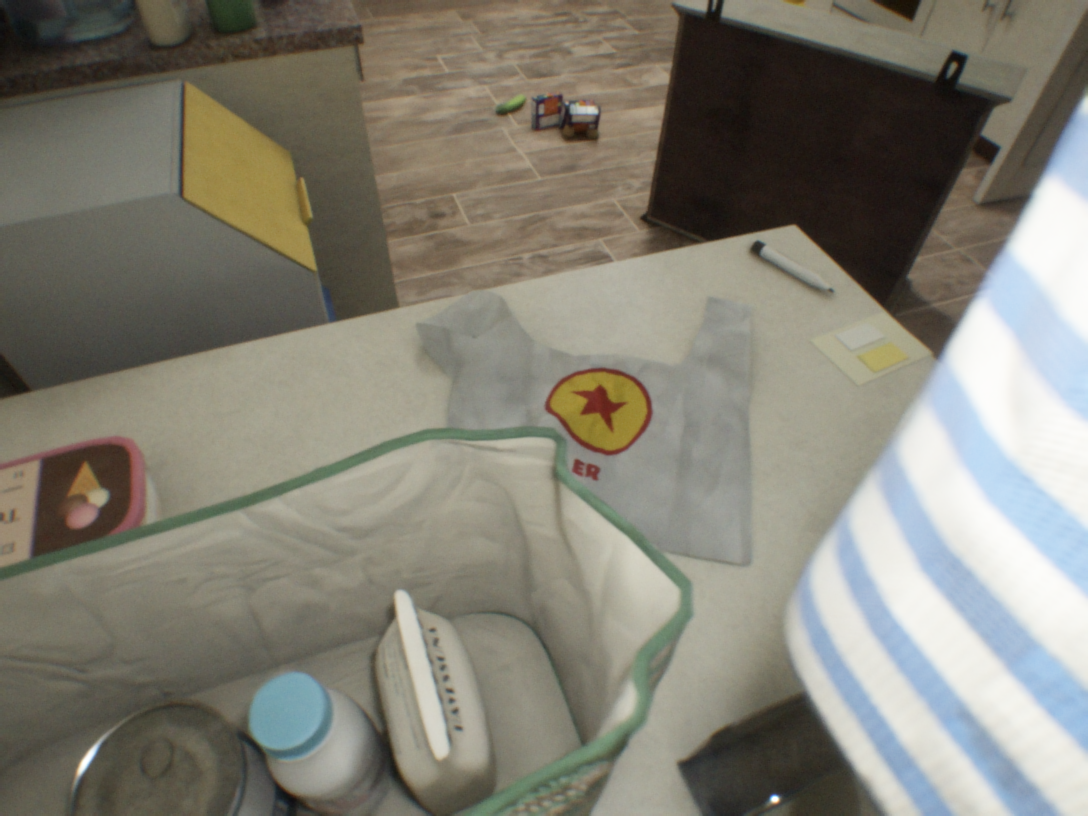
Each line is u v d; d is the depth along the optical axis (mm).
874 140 1656
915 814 128
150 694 470
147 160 771
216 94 1044
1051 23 2219
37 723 438
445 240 2169
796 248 914
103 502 528
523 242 2172
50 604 349
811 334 795
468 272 2058
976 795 114
